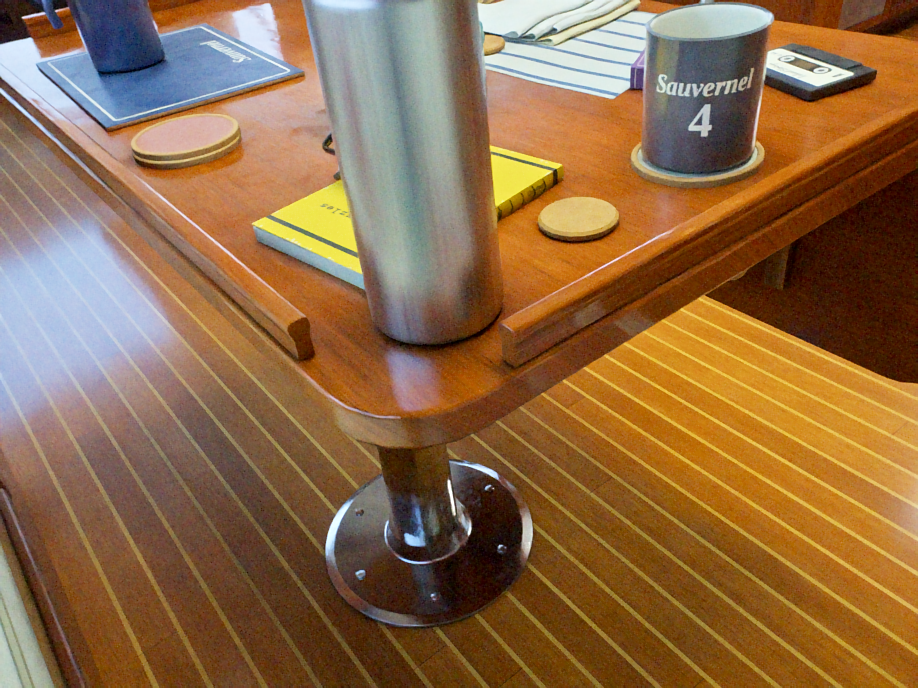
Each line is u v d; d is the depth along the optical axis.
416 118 0.365
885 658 1.040
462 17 0.355
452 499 1.198
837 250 0.899
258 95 0.827
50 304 1.973
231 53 0.940
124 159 0.720
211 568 1.263
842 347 0.951
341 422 0.427
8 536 0.879
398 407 0.408
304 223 0.556
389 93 0.358
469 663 1.085
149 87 0.864
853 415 1.386
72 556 1.317
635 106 0.698
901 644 1.053
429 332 0.437
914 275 0.842
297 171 0.663
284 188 0.639
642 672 1.052
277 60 0.901
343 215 0.561
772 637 1.074
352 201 0.408
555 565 1.196
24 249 2.225
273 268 0.537
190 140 0.712
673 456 1.349
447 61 0.358
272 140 0.724
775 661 1.048
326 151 0.593
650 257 0.452
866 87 0.671
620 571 1.177
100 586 1.261
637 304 0.462
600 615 1.122
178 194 0.649
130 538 1.333
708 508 1.254
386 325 0.447
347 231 0.541
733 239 0.499
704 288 0.497
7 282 2.083
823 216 0.548
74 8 0.879
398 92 0.357
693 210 0.540
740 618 1.100
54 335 1.858
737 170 0.569
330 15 0.345
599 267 0.495
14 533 0.860
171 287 1.982
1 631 0.682
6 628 0.684
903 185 0.810
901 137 0.573
